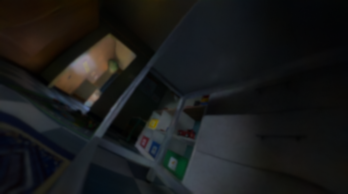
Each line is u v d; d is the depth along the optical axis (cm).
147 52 321.7
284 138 27.5
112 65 435.6
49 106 76.1
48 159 24.8
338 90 22.5
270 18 24.0
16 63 103.1
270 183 23.0
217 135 52.6
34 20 92.0
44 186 16.4
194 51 49.0
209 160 47.1
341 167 17.5
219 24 34.1
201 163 49.3
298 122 26.0
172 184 41.0
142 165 85.8
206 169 45.1
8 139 20.8
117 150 50.2
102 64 419.1
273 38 27.8
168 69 70.0
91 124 98.5
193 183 45.0
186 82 72.9
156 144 123.6
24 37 92.9
